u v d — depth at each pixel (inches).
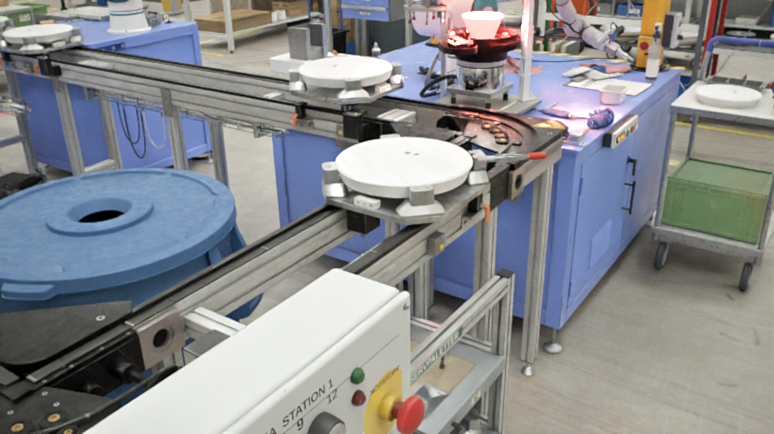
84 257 64.13
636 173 120.93
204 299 56.33
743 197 115.68
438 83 112.58
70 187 79.78
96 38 154.29
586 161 96.35
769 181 118.37
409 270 63.91
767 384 97.99
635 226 129.32
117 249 65.45
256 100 105.92
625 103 110.82
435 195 67.48
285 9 349.13
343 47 258.00
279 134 113.18
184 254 65.28
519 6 369.63
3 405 43.42
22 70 141.15
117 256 64.17
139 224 70.35
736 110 111.76
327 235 67.82
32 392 44.47
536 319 97.01
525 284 104.80
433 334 66.88
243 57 300.70
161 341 53.21
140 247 65.73
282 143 122.98
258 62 291.16
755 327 110.68
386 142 73.56
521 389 98.36
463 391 74.76
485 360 79.59
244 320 115.72
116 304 52.47
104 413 42.61
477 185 69.43
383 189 63.78
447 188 65.01
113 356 49.19
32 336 48.82
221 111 111.28
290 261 64.01
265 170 177.87
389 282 61.46
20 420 41.67
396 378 28.88
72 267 62.43
